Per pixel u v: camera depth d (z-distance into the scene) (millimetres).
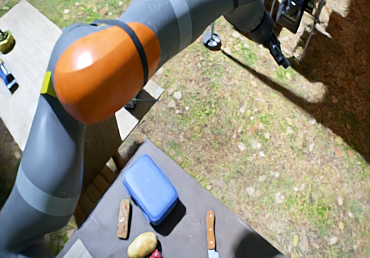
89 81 368
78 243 884
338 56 2829
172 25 477
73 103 382
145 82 451
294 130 2264
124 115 1365
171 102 2334
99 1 3049
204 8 511
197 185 1041
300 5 2216
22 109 863
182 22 491
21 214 413
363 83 2650
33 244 490
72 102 382
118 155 1358
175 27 483
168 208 924
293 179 2030
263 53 2723
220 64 2601
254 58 2678
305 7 2371
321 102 2450
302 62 2709
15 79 905
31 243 486
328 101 2464
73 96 375
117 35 396
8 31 1019
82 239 905
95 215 954
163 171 1062
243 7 601
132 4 458
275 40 715
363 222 1855
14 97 888
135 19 424
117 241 914
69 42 392
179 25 489
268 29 681
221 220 976
